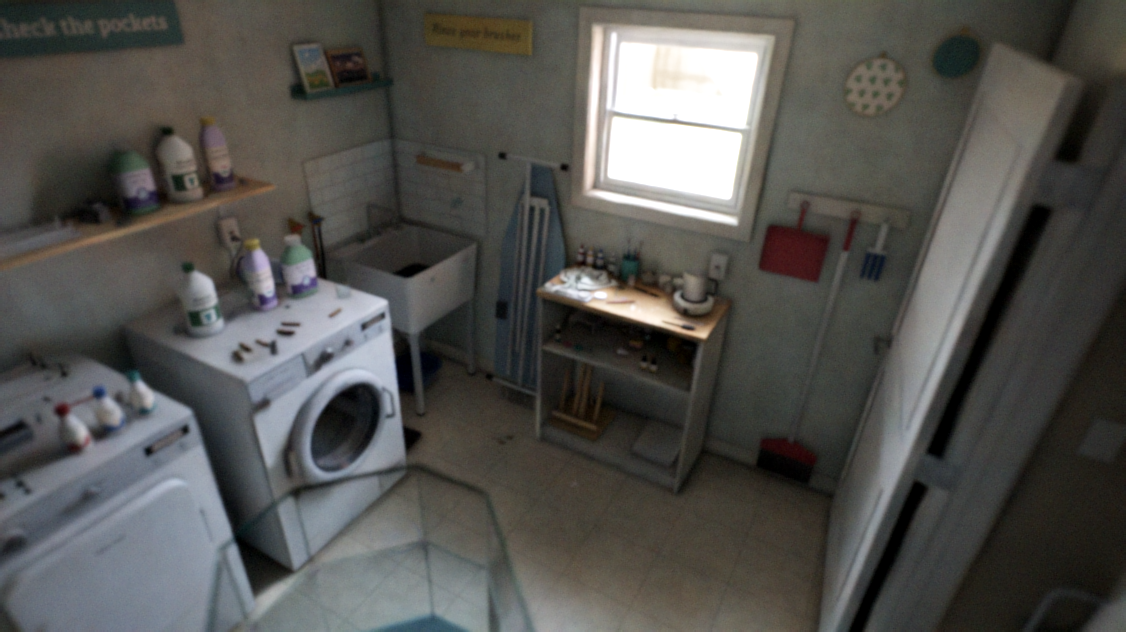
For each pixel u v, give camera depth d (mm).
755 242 2710
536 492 3010
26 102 2000
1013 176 1384
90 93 2147
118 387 2012
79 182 2192
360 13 3038
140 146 2334
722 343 3002
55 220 2161
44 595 1647
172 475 1936
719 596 2541
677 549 2740
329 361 2357
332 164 3136
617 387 3402
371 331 2552
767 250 2660
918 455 1685
